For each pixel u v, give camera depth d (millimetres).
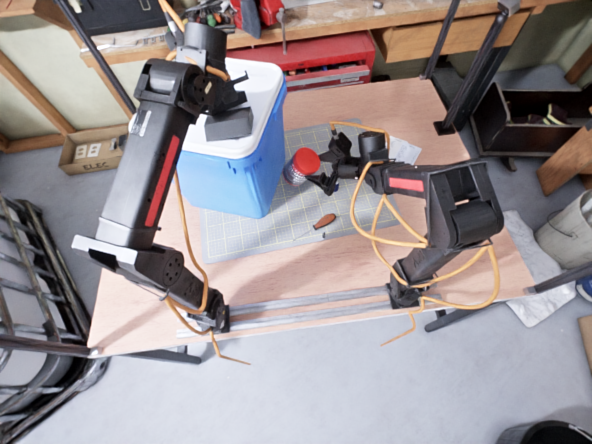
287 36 1257
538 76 2266
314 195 943
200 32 420
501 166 1887
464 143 1987
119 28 1238
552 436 1149
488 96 1758
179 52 427
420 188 492
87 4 1135
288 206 928
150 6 1186
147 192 365
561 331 1422
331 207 920
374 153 676
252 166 685
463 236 417
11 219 1463
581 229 1311
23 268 1364
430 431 1259
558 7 1935
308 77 1294
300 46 1335
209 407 1332
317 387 1352
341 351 1419
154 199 381
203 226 906
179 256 437
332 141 702
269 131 697
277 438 1269
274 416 1306
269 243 871
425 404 1305
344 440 1256
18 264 1314
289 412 1311
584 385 1315
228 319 751
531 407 1285
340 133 704
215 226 905
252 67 761
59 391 1250
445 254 463
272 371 1390
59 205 1880
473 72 852
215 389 1364
